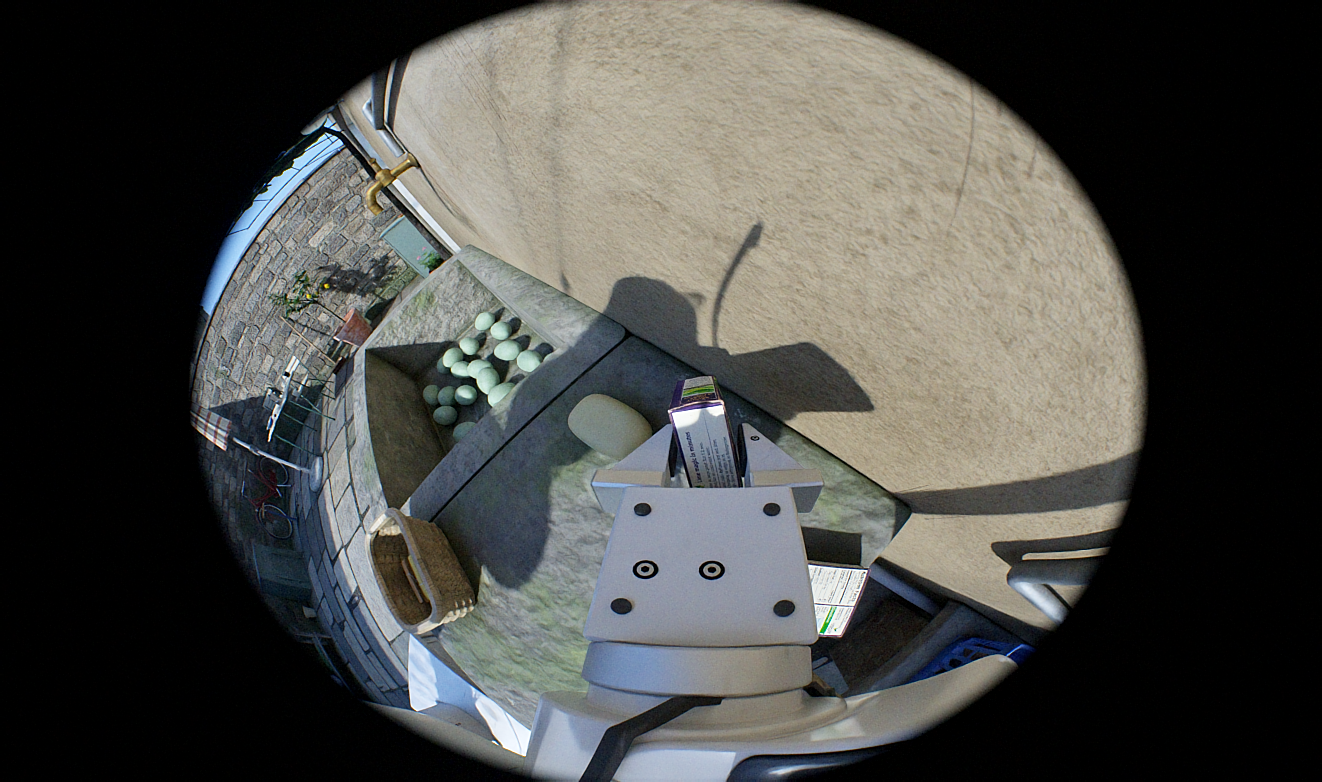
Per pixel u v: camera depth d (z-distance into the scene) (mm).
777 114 52
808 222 87
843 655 505
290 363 1830
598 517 271
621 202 147
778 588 72
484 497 308
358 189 1556
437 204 554
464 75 62
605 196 150
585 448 311
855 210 69
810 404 212
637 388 332
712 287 172
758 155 72
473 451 344
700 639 59
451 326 850
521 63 53
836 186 66
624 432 270
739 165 81
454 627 222
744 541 90
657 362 342
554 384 363
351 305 2474
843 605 160
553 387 361
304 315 1931
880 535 202
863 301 101
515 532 279
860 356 129
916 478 171
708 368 305
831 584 173
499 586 249
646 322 313
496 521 290
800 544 85
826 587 172
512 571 256
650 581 78
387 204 2027
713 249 139
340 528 1320
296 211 1013
